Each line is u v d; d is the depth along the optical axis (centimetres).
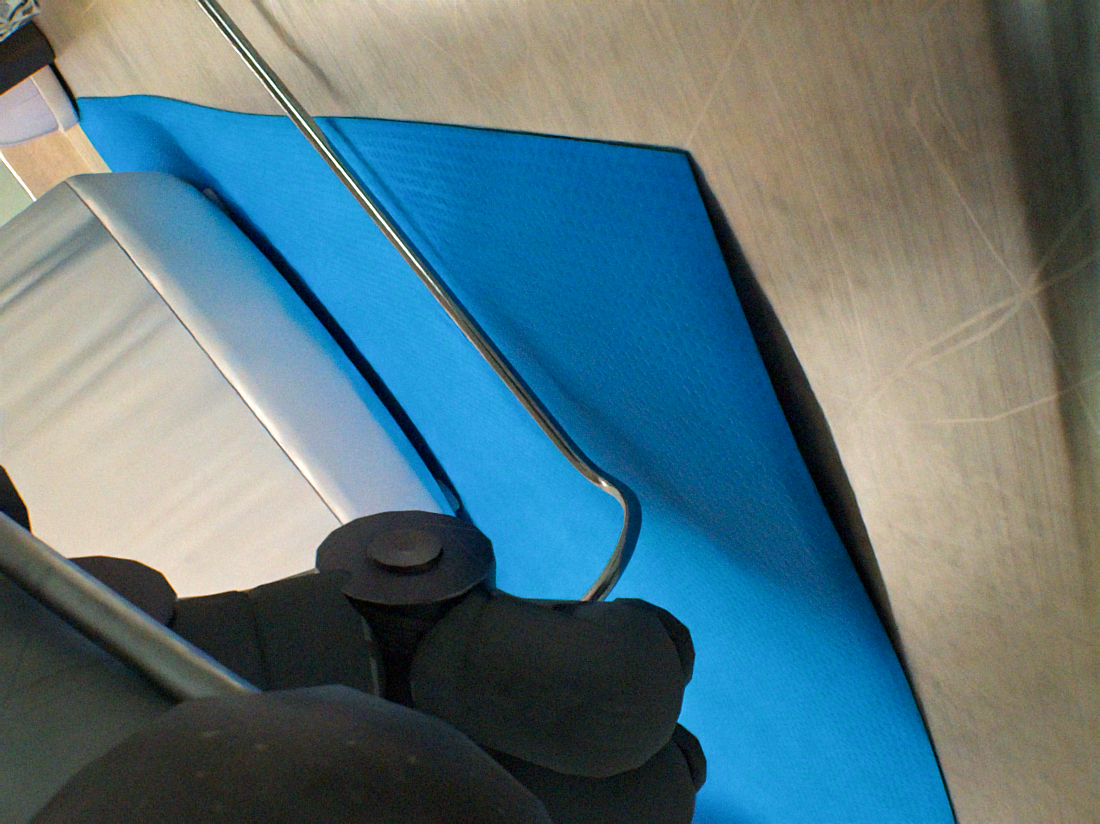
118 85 29.7
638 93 7.8
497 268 12.7
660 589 17.5
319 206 18.5
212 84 19.3
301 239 22.0
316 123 15.2
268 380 23.1
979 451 7.3
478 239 12.6
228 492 22.6
